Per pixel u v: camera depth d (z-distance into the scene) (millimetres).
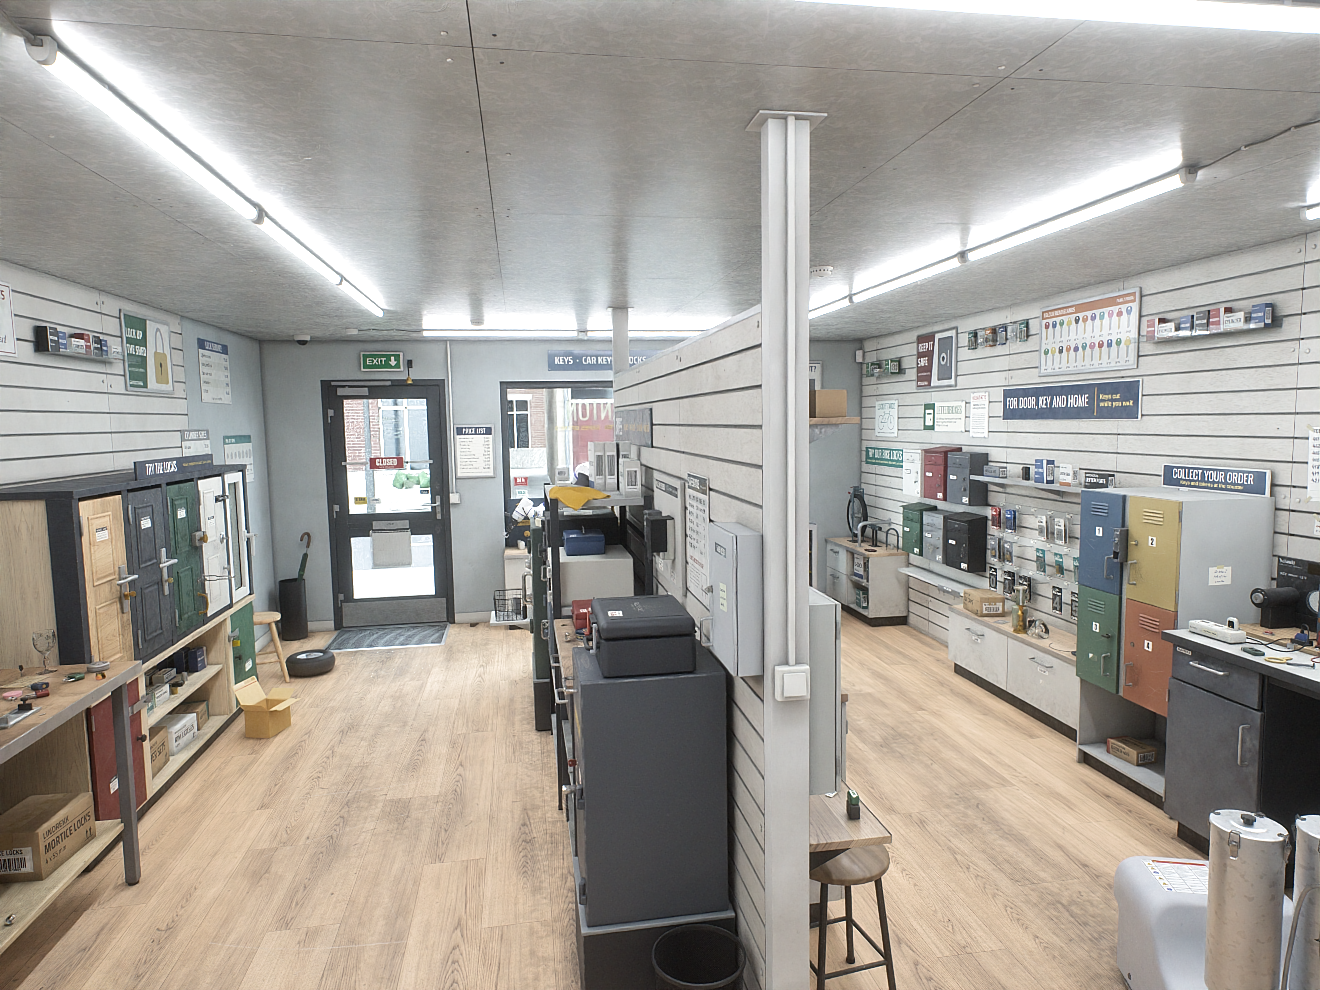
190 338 5296
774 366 1949
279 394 6760
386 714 4963
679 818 2374
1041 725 4618
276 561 6875
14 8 1373
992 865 3200
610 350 7180
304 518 6881
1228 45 1585
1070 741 4389
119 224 2822
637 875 2368
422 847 3405
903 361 6770
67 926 2926
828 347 7520
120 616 3465
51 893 2683
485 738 4558
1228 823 2060
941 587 5930
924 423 6440
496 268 3716
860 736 4496
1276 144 2185
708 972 2420
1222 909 2050
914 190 2548
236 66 1596
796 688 1991
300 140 2012
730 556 2048
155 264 3521
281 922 2916
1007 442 5367
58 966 2711
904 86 1742
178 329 5115
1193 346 3879
